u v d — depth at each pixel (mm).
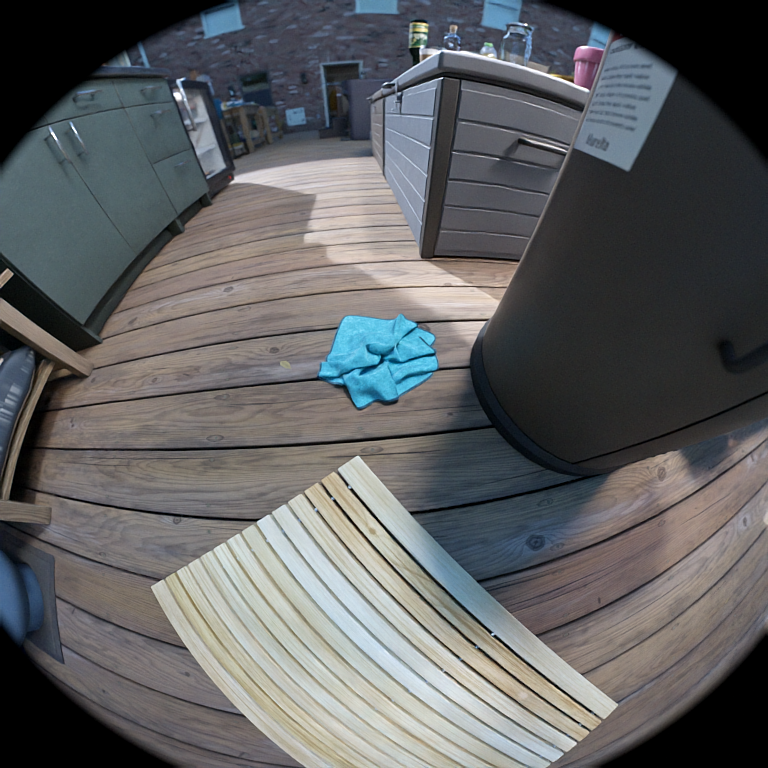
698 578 249
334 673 232
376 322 560
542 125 301
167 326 578
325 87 3450
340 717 182
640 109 56
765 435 398
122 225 538
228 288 645
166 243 884
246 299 615
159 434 427
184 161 726
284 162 1672
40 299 326
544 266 237
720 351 98
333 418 453
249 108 1998
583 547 331
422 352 501
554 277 224
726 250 66
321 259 698
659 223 98
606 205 130
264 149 2591
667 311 126
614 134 87
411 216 714
